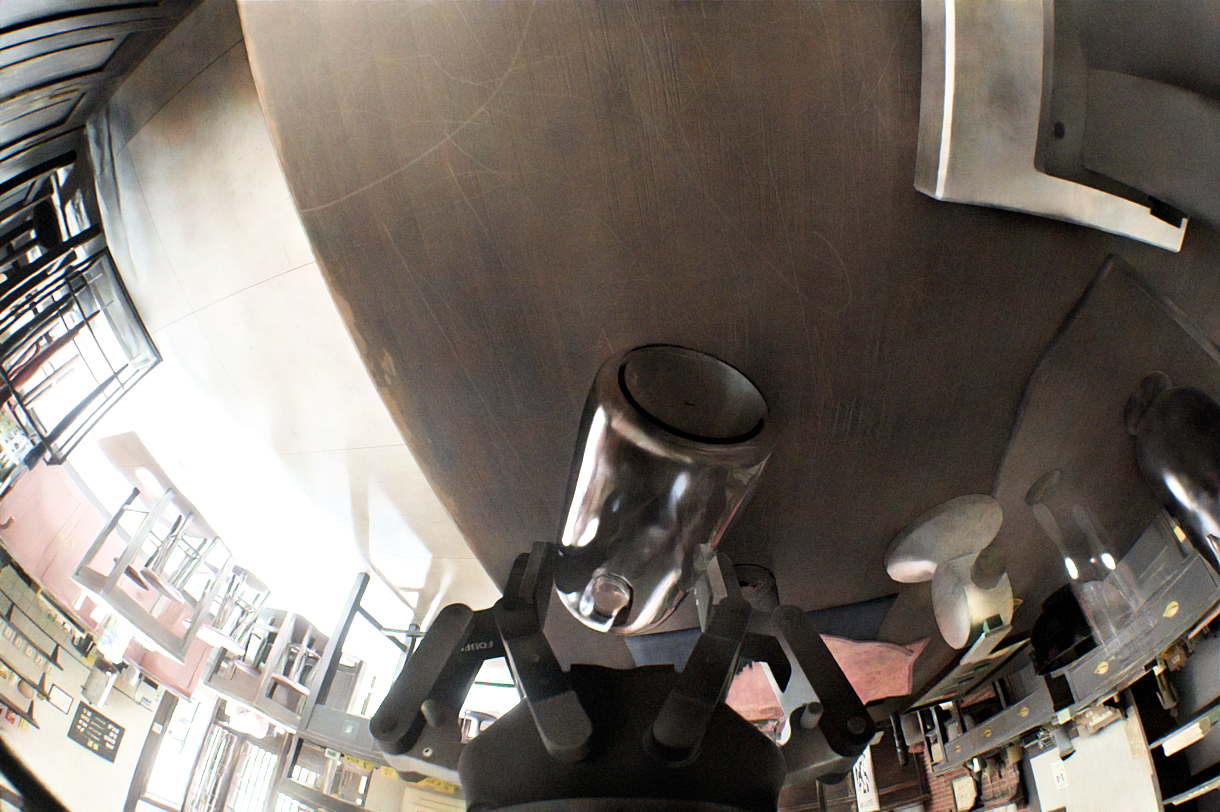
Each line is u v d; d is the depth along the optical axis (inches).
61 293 36.01
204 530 72.17
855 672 12.87
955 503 7.87
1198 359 5.10
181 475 60.46
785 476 7.64
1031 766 59.51
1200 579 20.50
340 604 82.83
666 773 3.40
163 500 60.69
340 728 47.86
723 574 6.59
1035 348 5.68
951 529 8.01
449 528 60.31
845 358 6.12
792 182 4.70
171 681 83.74
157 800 63.48
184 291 37.75
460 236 5.30
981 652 6.79
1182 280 4.21
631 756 3.60
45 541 52.94
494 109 4.33
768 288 5.56
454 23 3.67
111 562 75.24
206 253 35.08
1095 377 5.86
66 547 59.87
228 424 50.81
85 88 16.10
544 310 5.92
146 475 62.74
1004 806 58.38
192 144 27.54
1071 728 51.04
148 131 25.40
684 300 5.74
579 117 4.40
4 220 17.82
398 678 4.27
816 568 9.47
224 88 24.83
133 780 58.59
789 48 3.74
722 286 5.59
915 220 4.78
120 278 35.55
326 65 3.81
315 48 3.65
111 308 37.85
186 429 52.41
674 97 4.22
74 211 28.57
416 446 7.60
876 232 4.95
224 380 45.86
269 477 57.19
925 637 12.55
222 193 31.26
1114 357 5.53
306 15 3.35
